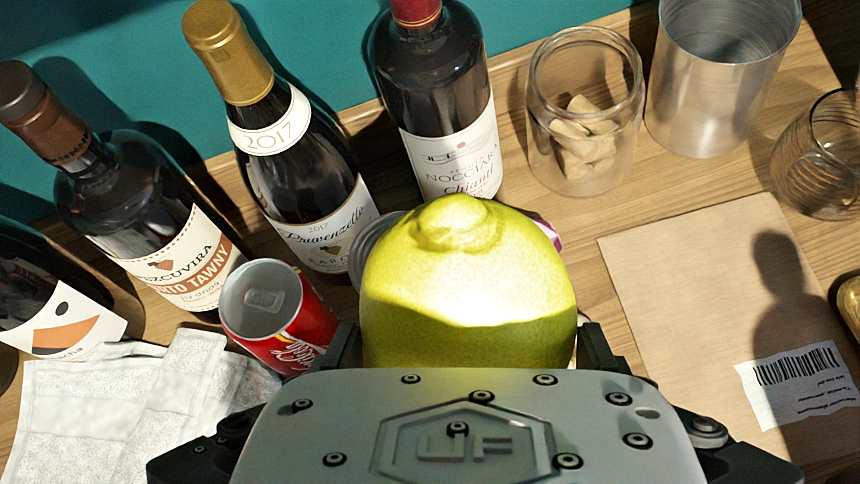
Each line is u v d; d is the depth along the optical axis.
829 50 0.670
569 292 0.247
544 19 0.620
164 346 0.651
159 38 0.514
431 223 0.233
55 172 0.599
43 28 0.479
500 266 0.229
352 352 0.244
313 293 0.541
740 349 0.571
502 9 0.594
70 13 0.475
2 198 0.607
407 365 0.238
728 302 0.587
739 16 0.606
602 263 0.621
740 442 0.198
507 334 0.228
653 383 0.215
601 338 0.242
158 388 0.612
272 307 0.522
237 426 0.206
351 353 0.242
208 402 0.603
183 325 0.657
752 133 0.648
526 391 0.179
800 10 0.534
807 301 0.578
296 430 0.166
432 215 0.234
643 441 0.157
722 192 0.630
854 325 0.556
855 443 0.532
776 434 0.543
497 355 0.230
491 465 0.150
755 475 0.183
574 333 0.253
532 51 0.634
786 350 0.566
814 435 0.538
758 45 0.613
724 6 0.604
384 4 0.551
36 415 0.617
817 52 0.671
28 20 0.470
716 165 0.641
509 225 0.238
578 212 0.643
